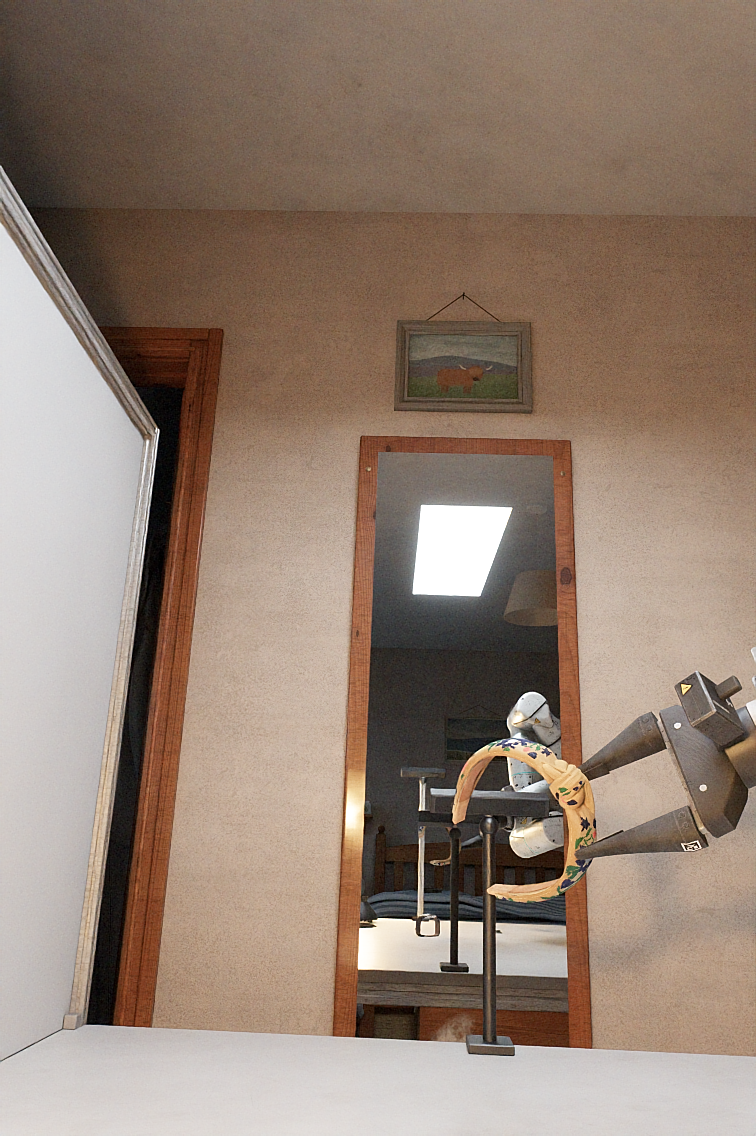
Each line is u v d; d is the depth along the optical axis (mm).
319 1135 782
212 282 2004
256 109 1779
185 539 1797
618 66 1651
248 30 1606
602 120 1774
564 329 1943
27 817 1049
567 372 1910
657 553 1777
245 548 1802
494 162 1893
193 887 1601
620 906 1574
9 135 1869
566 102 1735
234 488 1844
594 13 1549
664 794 1631
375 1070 1016
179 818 1640
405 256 2012
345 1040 1165
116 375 1272
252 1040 1145
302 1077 973
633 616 1738
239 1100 878
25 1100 852
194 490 1823
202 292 1996
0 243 949
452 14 1561
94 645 1255
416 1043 1164
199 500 1816
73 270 2023
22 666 1026
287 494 1837
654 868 1592
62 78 1723
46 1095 871
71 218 2068
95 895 1237
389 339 1946
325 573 1781
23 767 1035
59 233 2056
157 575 2254
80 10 1580
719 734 658
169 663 1718
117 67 1694
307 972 1553
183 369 1975
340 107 1767
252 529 1815
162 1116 819
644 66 1649
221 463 1863
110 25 1607
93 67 1696
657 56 1627
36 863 1077
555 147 1846
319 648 1733
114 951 2046
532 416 1879
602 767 768
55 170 1963
